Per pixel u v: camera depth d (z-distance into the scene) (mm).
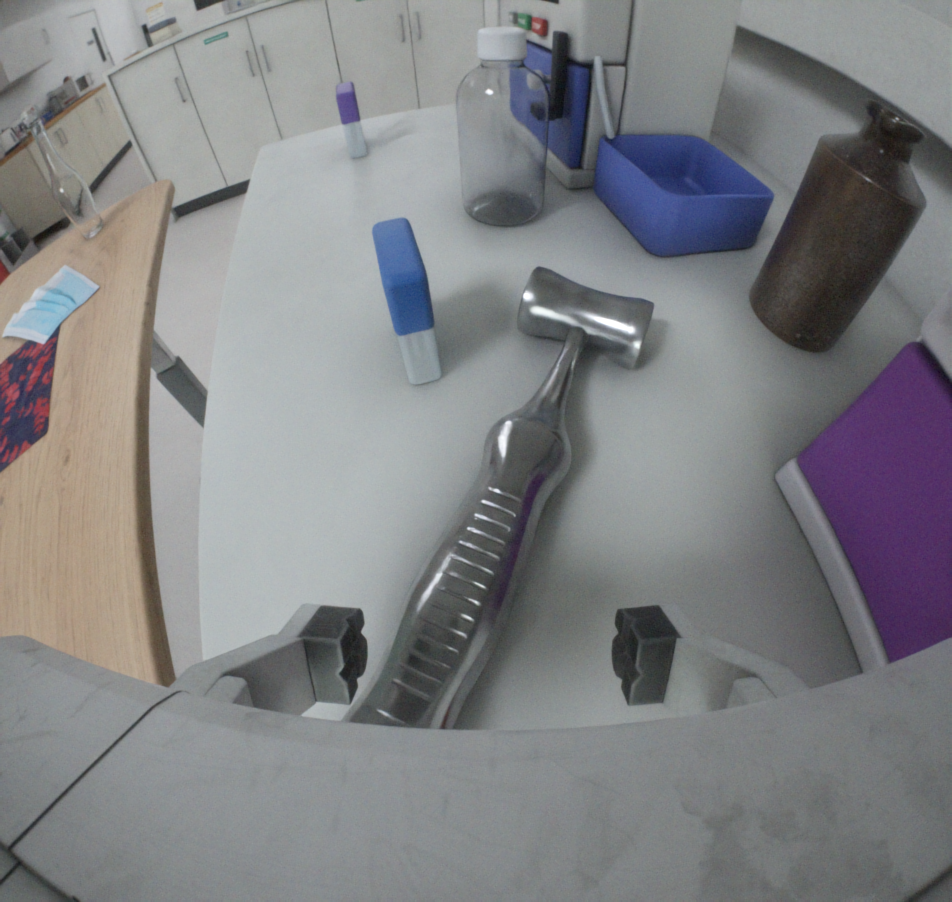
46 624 197
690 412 209
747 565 168
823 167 155
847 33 165
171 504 1171
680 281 261
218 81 1549
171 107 1553
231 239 1902
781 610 156
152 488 1201
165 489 1198
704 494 186
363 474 199
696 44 220
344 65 1713
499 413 213
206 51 1388
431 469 199
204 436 214
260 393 226
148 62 1290
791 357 227
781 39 228
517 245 283
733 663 67
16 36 1200
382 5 1486
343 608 95
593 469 196
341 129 428
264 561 178
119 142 3058
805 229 183
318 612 92
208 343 1515
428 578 144
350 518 188
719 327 240
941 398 91
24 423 286
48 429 281
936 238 210
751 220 254
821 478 155
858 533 137
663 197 235
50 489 251
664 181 321
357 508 190
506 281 263
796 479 171
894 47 134
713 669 71
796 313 215
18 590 208
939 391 92
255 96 1697
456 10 1590
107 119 2768
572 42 224
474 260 275
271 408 221
